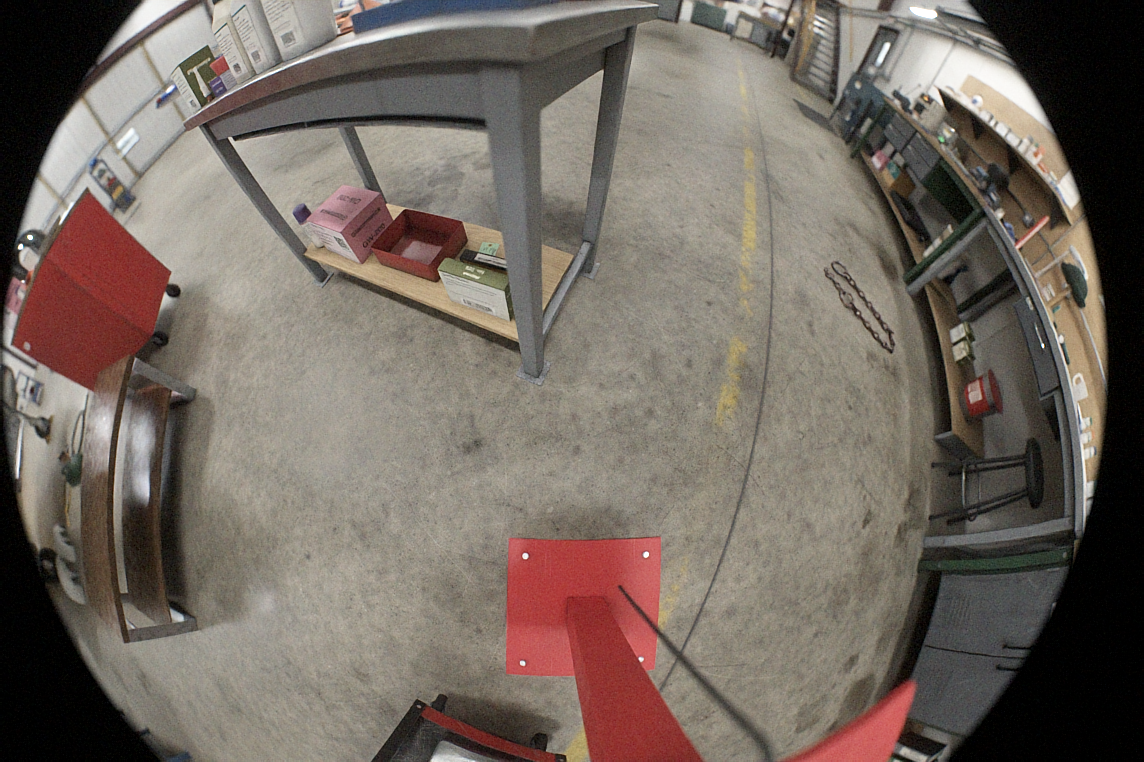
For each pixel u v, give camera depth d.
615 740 0.197
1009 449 0.527
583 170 1.457
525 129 0.292
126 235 0.617
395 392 0.990
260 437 0.897
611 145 0.676
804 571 0.767
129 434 0.660
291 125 0.444
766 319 1.142
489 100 0.262
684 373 1.040
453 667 0.664
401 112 0.315
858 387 1.037
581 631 0.530
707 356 1.068
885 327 1.181
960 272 1.120
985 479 0.665
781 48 5.147
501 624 0.732
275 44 0.209
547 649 0.696
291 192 1.474
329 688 0.564
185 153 2.768
